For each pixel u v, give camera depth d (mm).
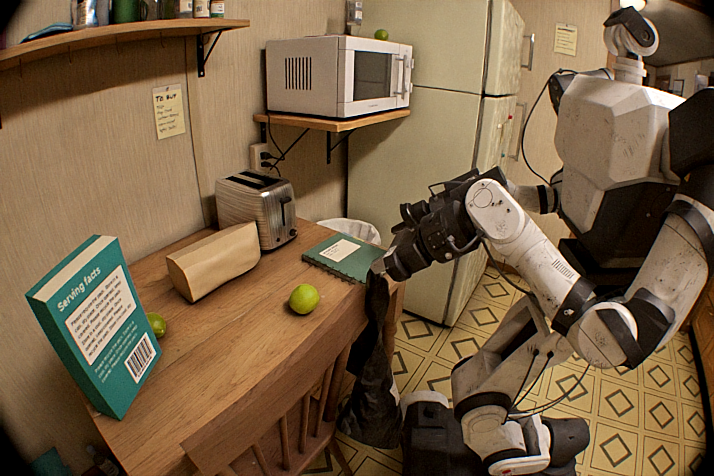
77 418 769
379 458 1121
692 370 1274
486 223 461
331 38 924
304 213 1618
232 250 826
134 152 833
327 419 814
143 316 563
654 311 269
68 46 471
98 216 781
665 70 4007
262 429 432
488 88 1186
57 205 659
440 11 1151
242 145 1184
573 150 488
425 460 944
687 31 1848
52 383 687
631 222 401
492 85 1172
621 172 370
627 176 364
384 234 1745
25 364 600
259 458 493
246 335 700
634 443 1001
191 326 706
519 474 877
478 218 472
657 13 1849
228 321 733
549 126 1764
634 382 1317
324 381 648
